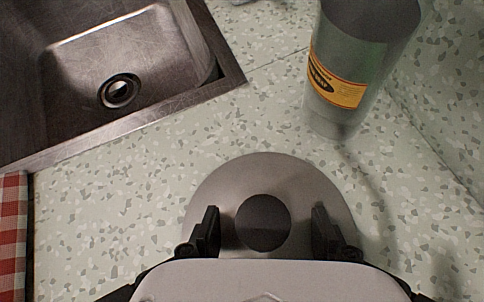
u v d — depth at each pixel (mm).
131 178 243
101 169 251
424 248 190
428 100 202
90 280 212
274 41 287
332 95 177
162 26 561
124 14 584
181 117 263
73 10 543
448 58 173
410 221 199
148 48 540
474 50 156
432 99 198
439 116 198
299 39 283
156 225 223
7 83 456
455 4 155
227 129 251
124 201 235
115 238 223
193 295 94
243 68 278
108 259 216
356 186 214
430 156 216
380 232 198
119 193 239
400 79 220
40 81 540
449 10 160
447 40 169
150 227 223
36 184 254
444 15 164
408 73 210
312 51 173
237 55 286
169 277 103
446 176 208
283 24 295
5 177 243
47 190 250
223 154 241
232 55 284
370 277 98
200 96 268
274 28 294
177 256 136
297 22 294
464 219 194
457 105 180
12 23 514
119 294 124
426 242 192
